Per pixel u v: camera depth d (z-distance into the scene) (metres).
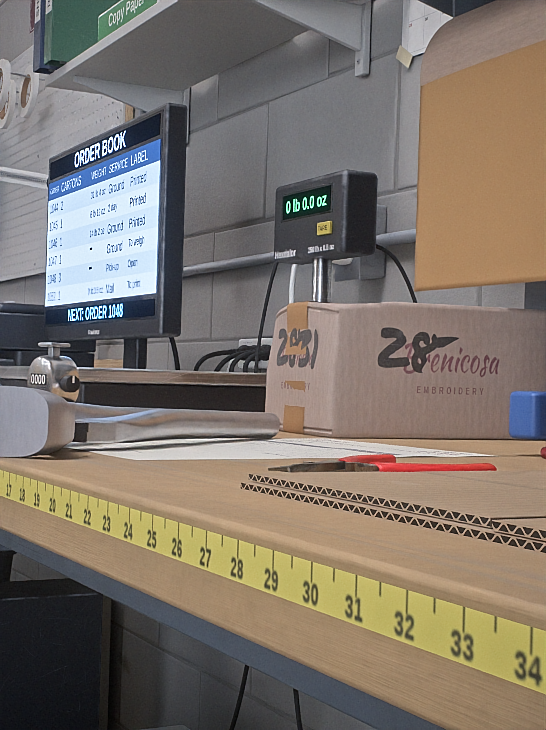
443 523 0.414
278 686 2.019
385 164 1.783
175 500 0.494
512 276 1.100
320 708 1.898
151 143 1.754
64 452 0.767
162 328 1.712
